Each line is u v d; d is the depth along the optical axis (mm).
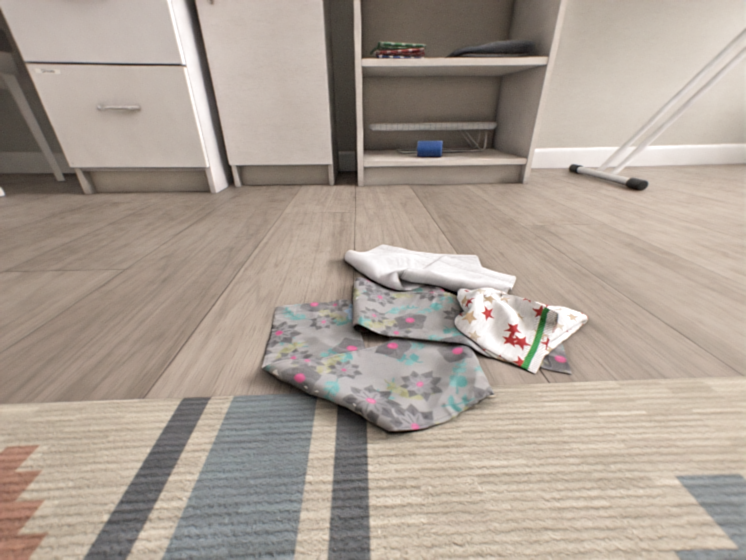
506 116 1297
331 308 439
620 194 1021
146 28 868
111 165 1016
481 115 1391
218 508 218
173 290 492
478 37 1267
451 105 1369
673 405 291
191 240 683
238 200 992
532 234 703
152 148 998
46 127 1362
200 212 874
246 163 1120
